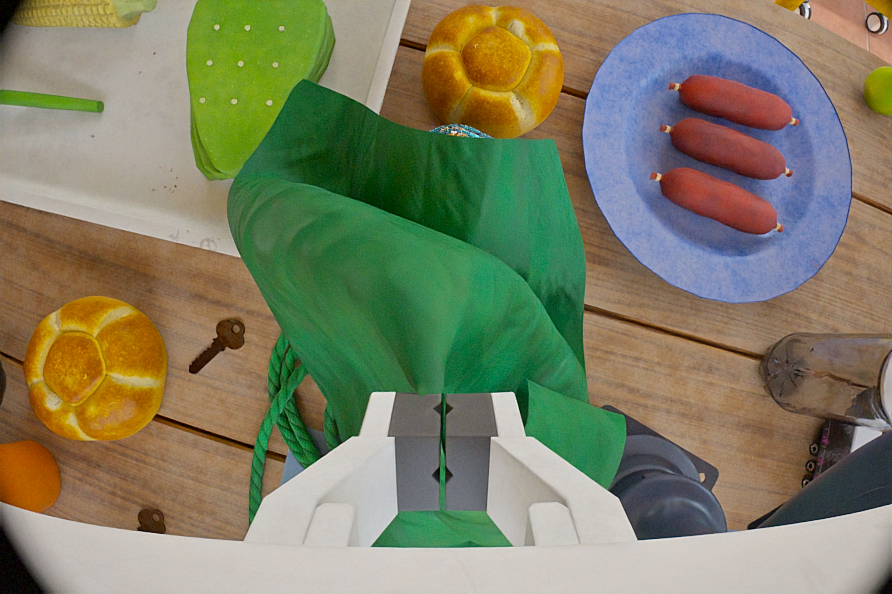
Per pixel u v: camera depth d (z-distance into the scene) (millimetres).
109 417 278
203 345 329
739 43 361
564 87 365
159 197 333
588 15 371
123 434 292
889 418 235
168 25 345
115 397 278
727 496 343
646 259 336
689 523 205
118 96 337
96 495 313
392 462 80
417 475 82
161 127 337
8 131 328
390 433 80
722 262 344
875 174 377
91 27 326
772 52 361
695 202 334
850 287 366
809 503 139
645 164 358
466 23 312
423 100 355
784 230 355
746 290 340
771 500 345
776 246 350
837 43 388
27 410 314
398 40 327
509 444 78
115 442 318
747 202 330
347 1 355
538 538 57
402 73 356
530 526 60
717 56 362
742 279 342
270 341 332
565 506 64
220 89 309
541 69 314
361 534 74
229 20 313
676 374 349
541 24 320
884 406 235
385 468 78
